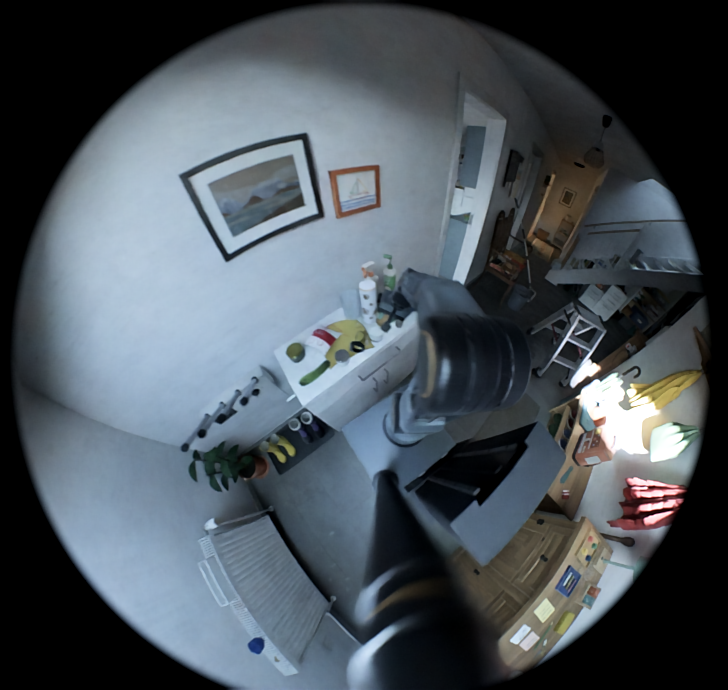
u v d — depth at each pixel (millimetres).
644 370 446
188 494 617
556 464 166
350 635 457
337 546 937
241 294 610
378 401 1546
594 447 511
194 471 654
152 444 587
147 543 237
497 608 245
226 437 1063
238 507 895
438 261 1340
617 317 1637
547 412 1234
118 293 266
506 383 115
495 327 125
